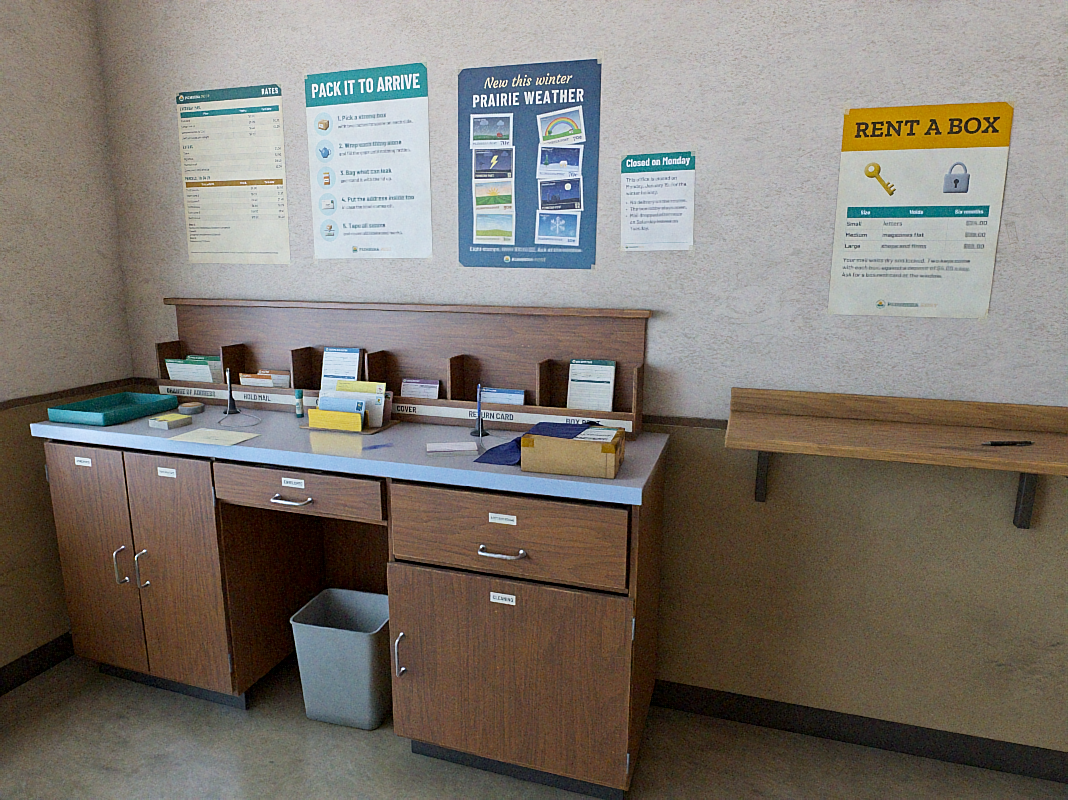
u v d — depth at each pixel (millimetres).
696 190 1966
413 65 2155
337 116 2268
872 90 1784
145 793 1901
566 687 1786
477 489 2257
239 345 2525
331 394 2207
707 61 1894
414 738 2000
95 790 1908
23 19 2244
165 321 2656
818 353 1947
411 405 2235
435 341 2299
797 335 1955
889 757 2061
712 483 2111
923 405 1868
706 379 2058
